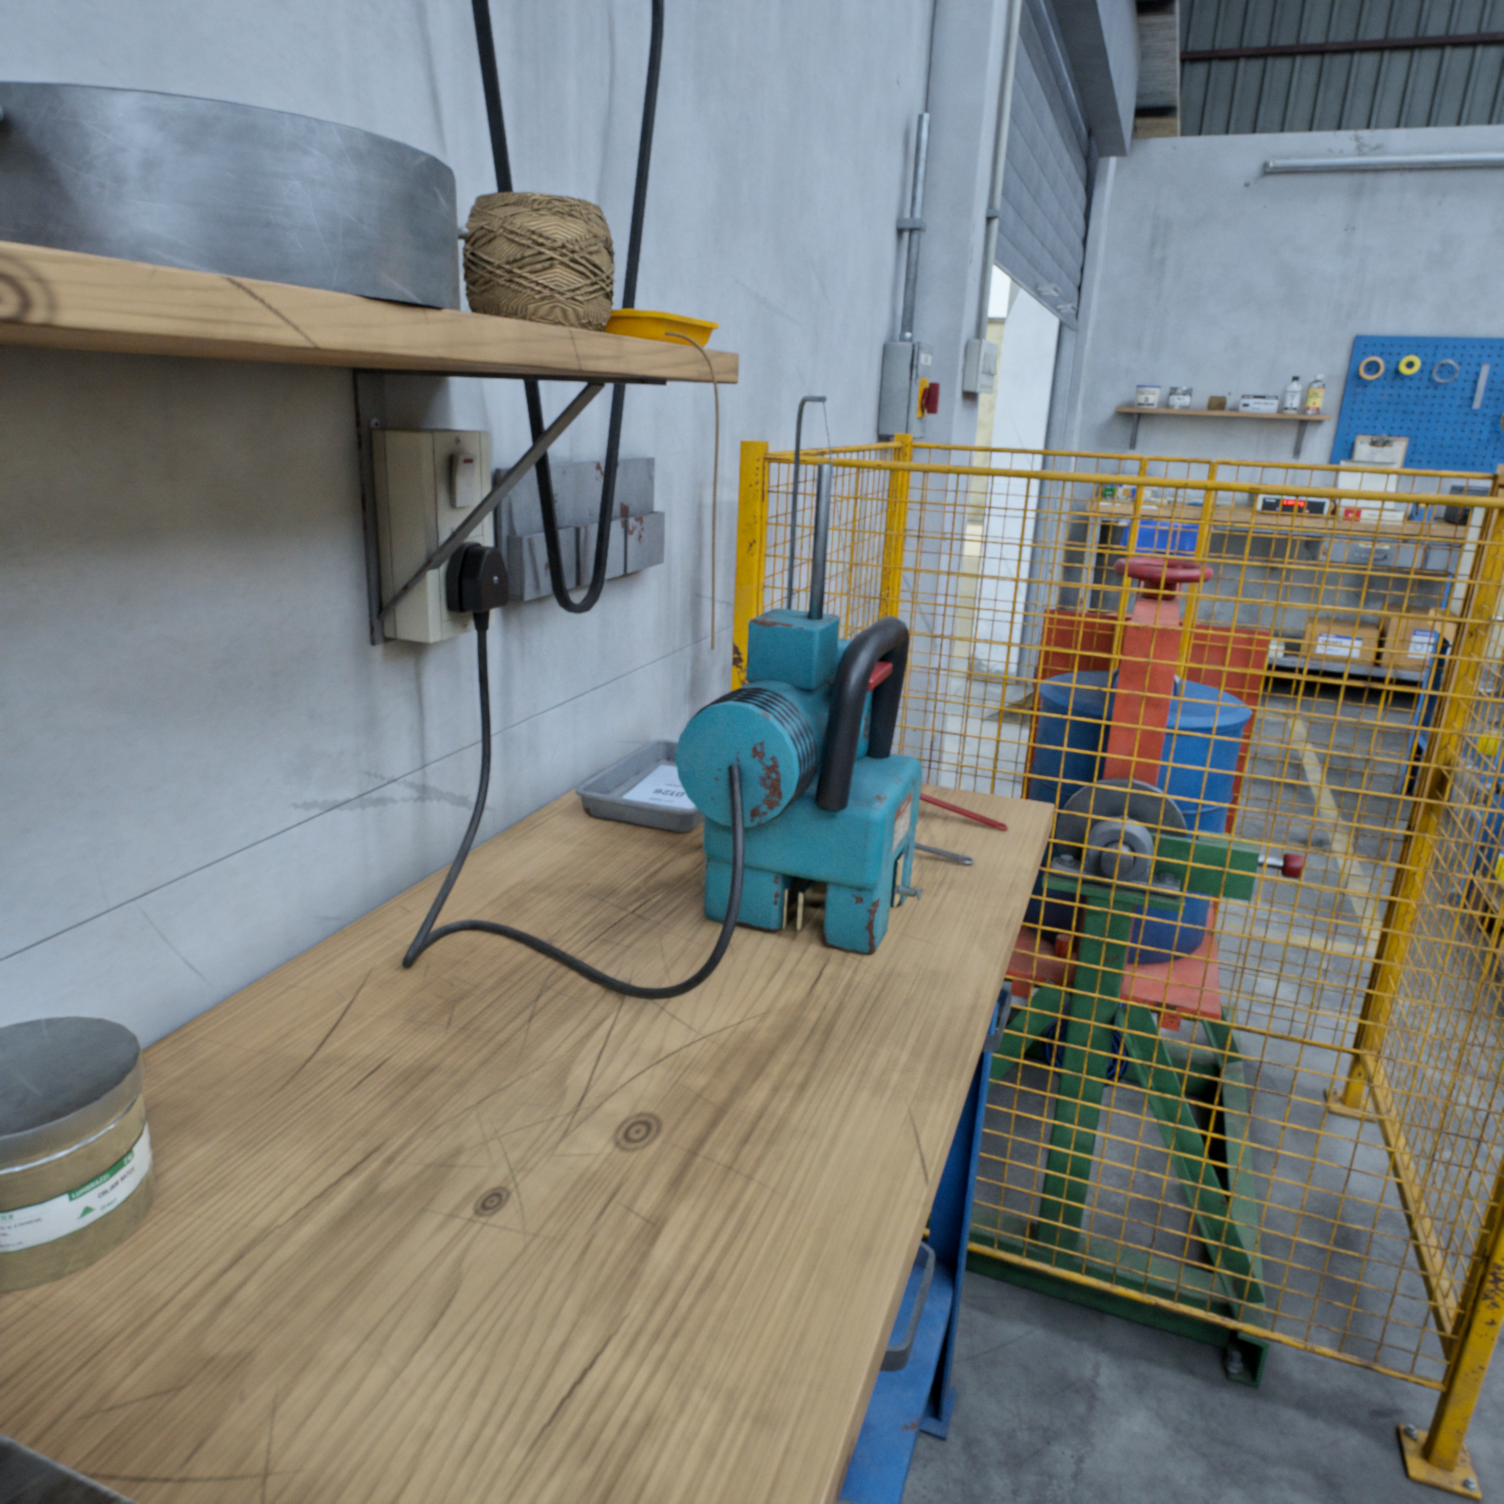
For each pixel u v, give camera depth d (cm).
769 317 155.5
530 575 101.2
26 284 30.9
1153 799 144.7
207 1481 43.0
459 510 85.9
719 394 142.9
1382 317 526.5
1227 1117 194.5
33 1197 50.3
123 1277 52.5
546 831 108.1
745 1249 55.9
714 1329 51.0
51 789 62.1
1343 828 359.9
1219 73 852.5
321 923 85.3
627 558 119.2
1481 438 523.9
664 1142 63.7
